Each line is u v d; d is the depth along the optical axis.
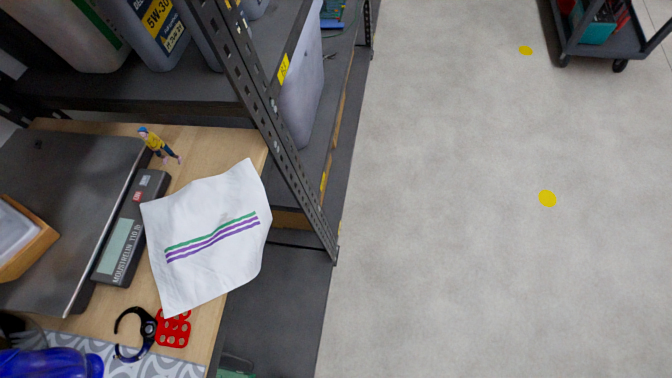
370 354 1.213
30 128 0.635
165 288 0.454
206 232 0.488
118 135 0.605
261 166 0.552
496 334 1.206
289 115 0.848
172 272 0.451
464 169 1.523
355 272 1.355
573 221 1.372
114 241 0.472
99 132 0.614
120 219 0.488
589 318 1.197
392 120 1.673
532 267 1.303
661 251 1.283
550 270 1.291
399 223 1.433
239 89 0.437
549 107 1.646
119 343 0.431
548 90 1.697
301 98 0.869
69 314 0.458
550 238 1.349
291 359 1.161
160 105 0.570
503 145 1.564
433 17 2.014
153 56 0.545
